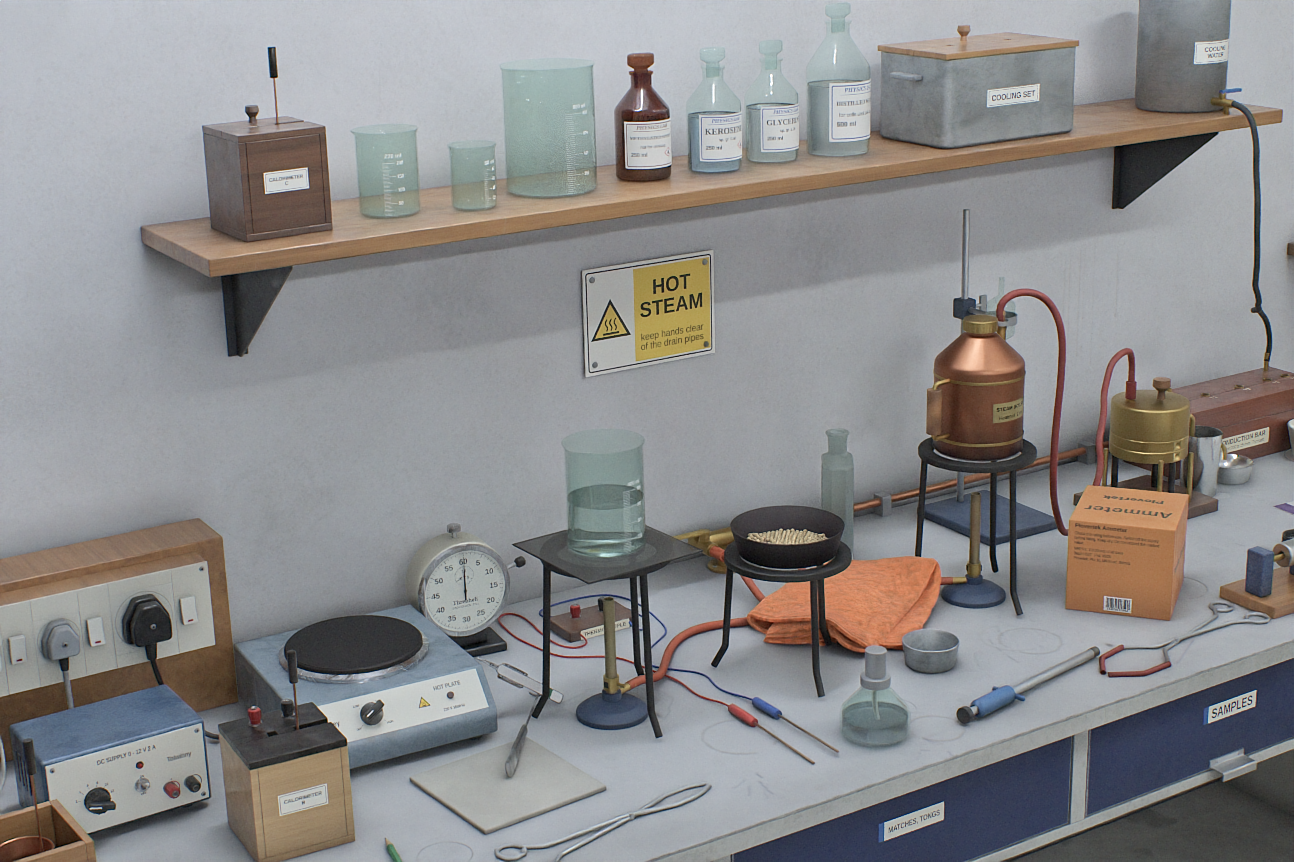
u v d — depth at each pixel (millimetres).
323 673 2138
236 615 2352
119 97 2129
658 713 2220
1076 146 2600
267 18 2196
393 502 2430
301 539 2374
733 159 2390
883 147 2554
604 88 2450
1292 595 2461
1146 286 3051
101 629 2114
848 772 2072
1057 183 2898
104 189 2144
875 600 2434
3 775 2070
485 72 2357
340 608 2425
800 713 2211
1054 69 2587
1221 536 2710
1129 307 3042
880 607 2421
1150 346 3088
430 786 2052
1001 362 2391
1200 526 2750
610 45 2440
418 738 2113
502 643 2392
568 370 2520
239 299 2231
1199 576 2572
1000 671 2305
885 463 2848
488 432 2479
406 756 2132
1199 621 2431
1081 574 2458
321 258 2062
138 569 2149
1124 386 3078
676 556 2130
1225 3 2747
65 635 2074
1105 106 2858
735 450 2696
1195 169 3048
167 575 2146
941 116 2514
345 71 2261
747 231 2619
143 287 2194
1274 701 2410
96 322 2175
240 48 2188
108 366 2194
